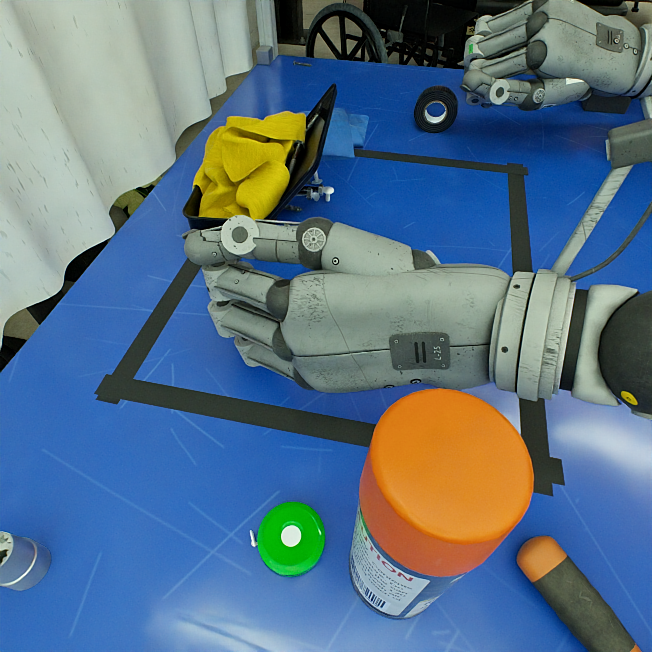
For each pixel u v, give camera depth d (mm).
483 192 618
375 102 802
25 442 384
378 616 300
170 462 371
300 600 307
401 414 179
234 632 295
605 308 274
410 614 287
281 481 360
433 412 180
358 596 308
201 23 732
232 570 319
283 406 404
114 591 311
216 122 758
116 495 354
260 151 516
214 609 304
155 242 555
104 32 505
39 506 349
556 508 345
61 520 342
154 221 582
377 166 664
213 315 370
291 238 316
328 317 298
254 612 302
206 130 740
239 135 526
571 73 558
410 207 597
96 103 537
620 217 580
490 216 583
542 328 261
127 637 294
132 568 320
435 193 618
